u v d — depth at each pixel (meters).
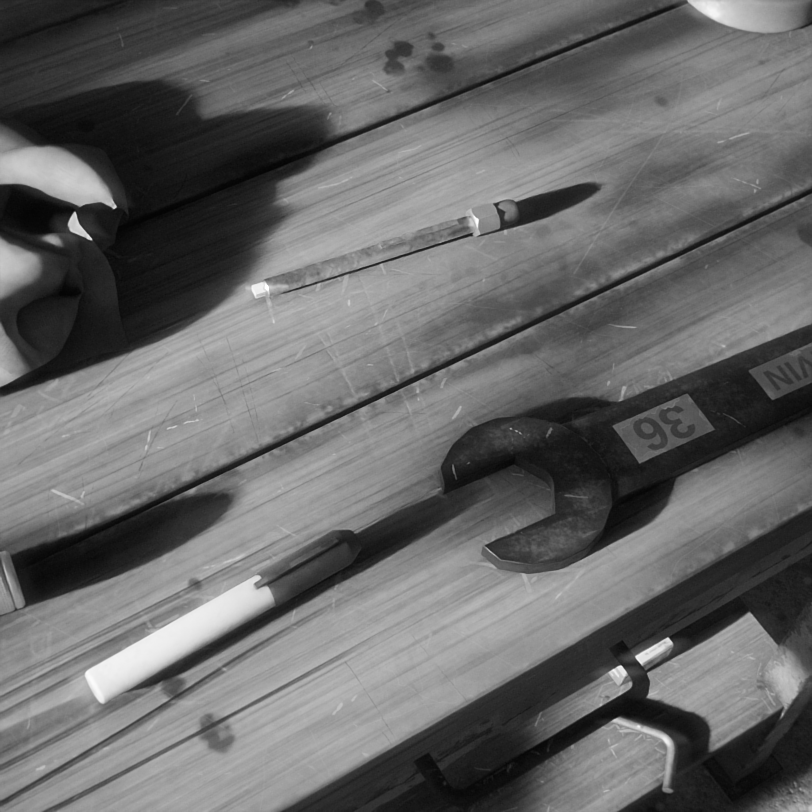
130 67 0.874
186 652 0.655
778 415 0.750
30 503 0.705
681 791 1.538
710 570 0.718
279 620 0.678
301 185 0.831
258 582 0.666
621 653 0.841
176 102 0.861
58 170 0.777
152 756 0.638
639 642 0.896
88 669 0.659
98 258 0.764
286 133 0.853
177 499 0.711
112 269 0.788
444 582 0.695
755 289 0.809
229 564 0.693
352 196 0.829
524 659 0.676
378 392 0.756
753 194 0.850
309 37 0.899
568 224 0.828
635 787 1.328
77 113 0.851
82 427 0.731
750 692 1.388
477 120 0.869
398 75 0.886
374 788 0.818
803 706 1.419
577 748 1.346
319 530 0.706
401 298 0.790
